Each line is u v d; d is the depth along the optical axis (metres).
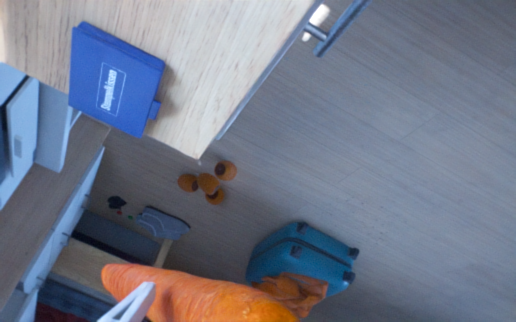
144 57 0.369
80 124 1.862
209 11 0.322
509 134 1.327
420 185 1.638
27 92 0.607
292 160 1.735
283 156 1.730
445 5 1.063
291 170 1.791
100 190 2.454
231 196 2.099
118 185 2.341
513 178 1.473
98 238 3.031
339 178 1.744
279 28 0.317
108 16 0.353
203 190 1.948
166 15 0.336
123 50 0.365
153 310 0.167
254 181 1.936
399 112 1.378
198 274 3.128
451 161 1.490
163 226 2.420
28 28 0.391
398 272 2.250
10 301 1.522
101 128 1.893
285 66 1.357
